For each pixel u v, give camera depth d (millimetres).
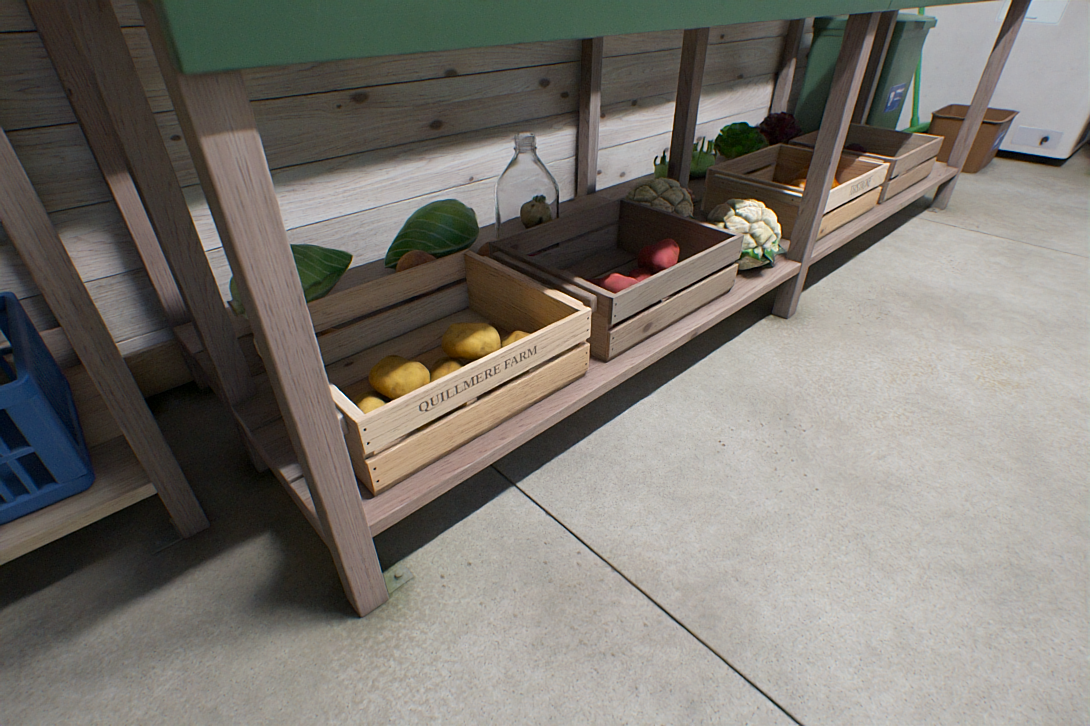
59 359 926
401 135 1202
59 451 672
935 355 1167
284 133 1043
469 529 803
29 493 676
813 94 2110
